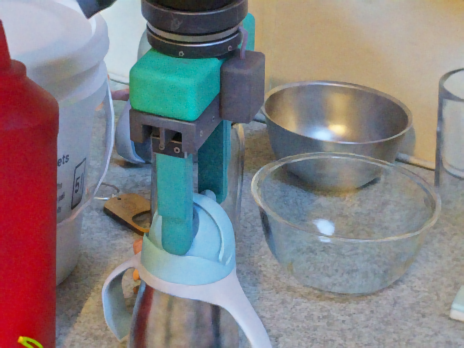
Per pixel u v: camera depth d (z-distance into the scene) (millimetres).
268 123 1199
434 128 1270
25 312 878
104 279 1037
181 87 773
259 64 813
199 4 782
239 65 805
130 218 1122
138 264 904
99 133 1296
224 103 814
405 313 1023
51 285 894
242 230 1130
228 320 894
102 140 1281
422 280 1072
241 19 796
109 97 1050
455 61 1237
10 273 861
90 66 945
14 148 825
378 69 1279
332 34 1291
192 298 868
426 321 1014
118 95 1352
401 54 1262
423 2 1233
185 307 872
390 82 1277
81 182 1006
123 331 948
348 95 1281
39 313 888
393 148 1184
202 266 862
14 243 854
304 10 1298
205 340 881
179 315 874
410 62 1260
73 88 945
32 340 889
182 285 864
